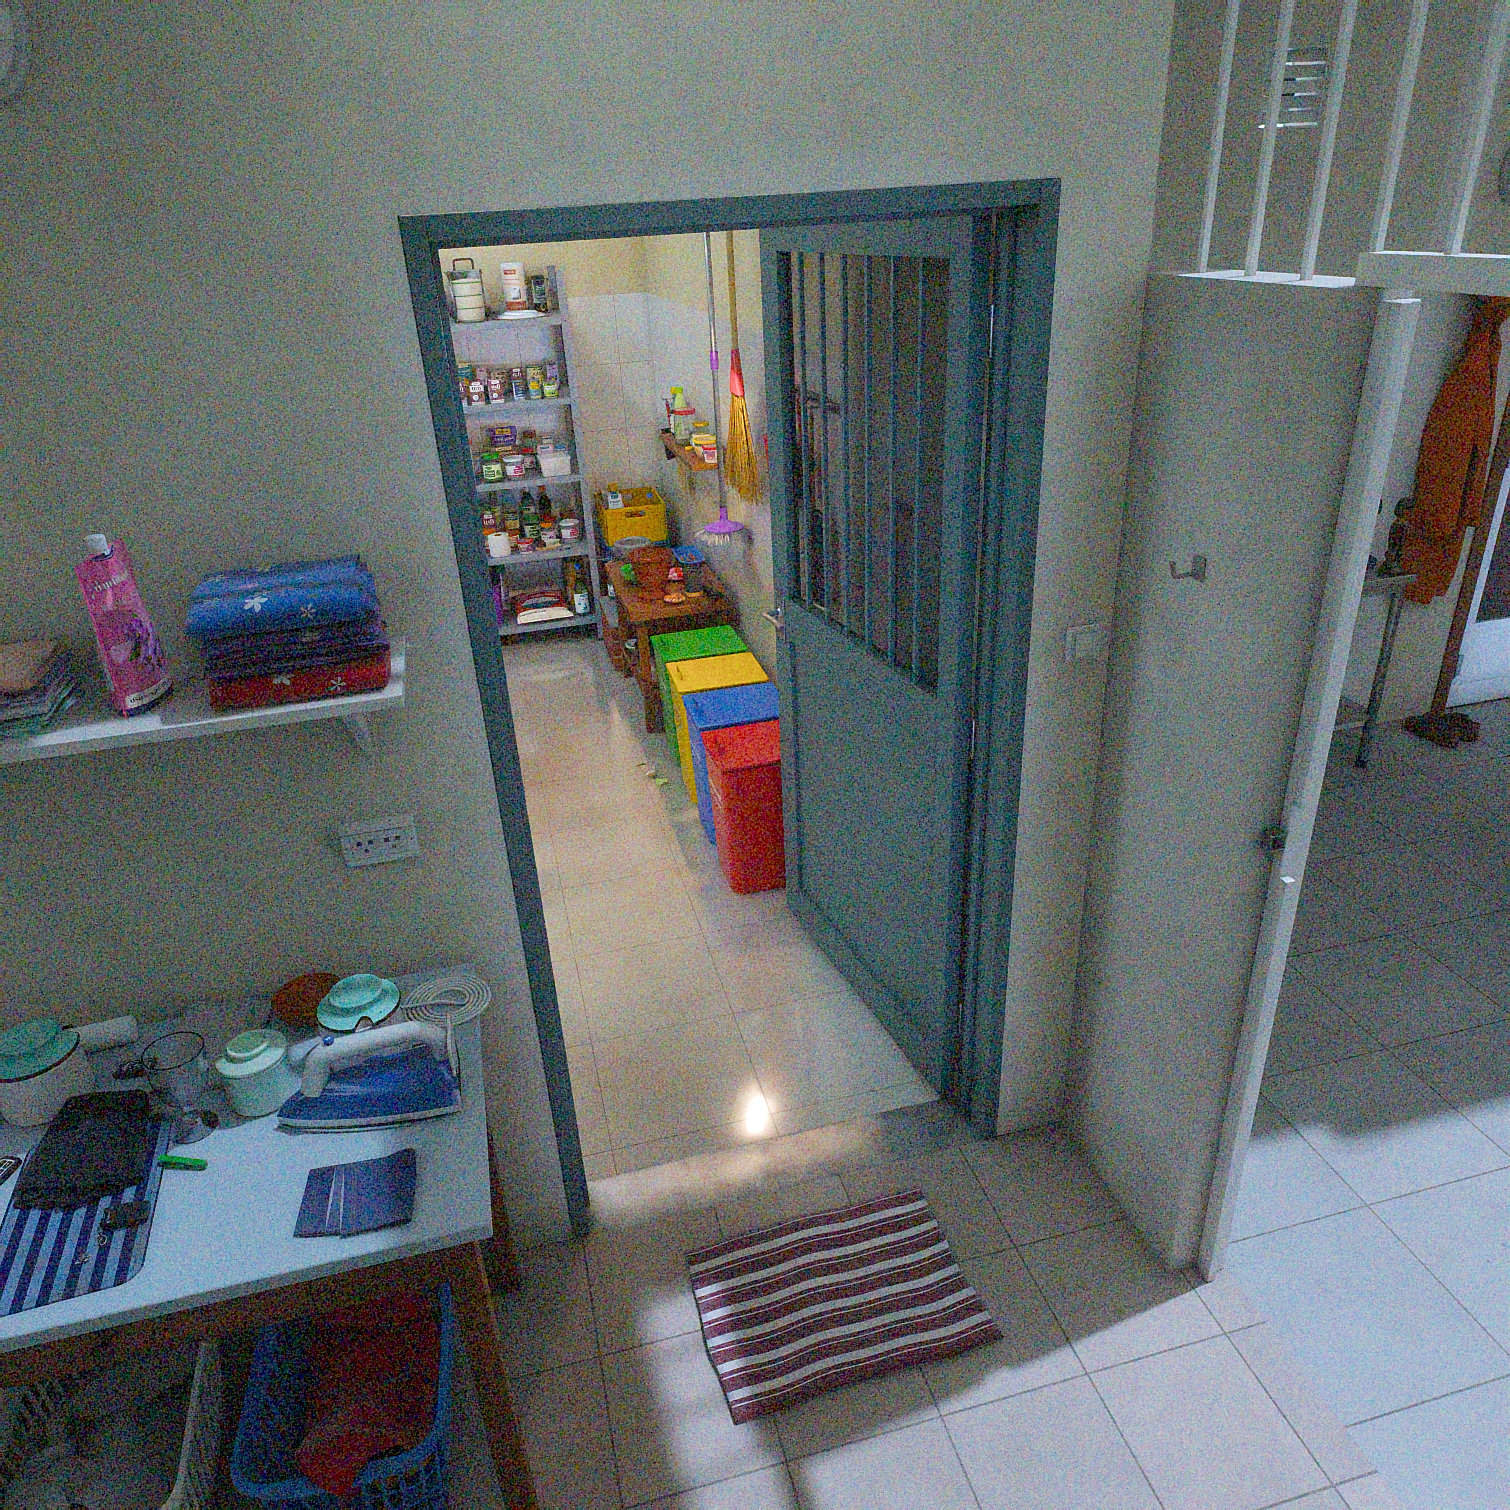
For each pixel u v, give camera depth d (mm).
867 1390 2122
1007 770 2216
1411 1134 2611
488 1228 1536
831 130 1647
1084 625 2116
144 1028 1948
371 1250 1504
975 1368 2150
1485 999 3015
